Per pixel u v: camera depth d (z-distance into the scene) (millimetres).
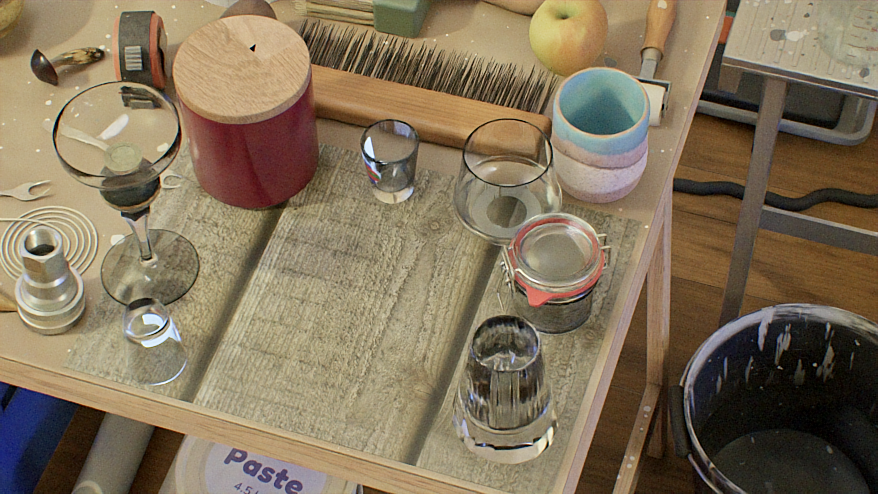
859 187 2471
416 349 1438
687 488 2197
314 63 1601
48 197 1541
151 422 1447
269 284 1480
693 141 2527
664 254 1910
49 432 2207
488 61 1623
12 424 2096
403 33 1636
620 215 1514
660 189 1530
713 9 1655
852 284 2374
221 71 1456
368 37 1645
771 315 2060
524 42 1636
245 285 1480
